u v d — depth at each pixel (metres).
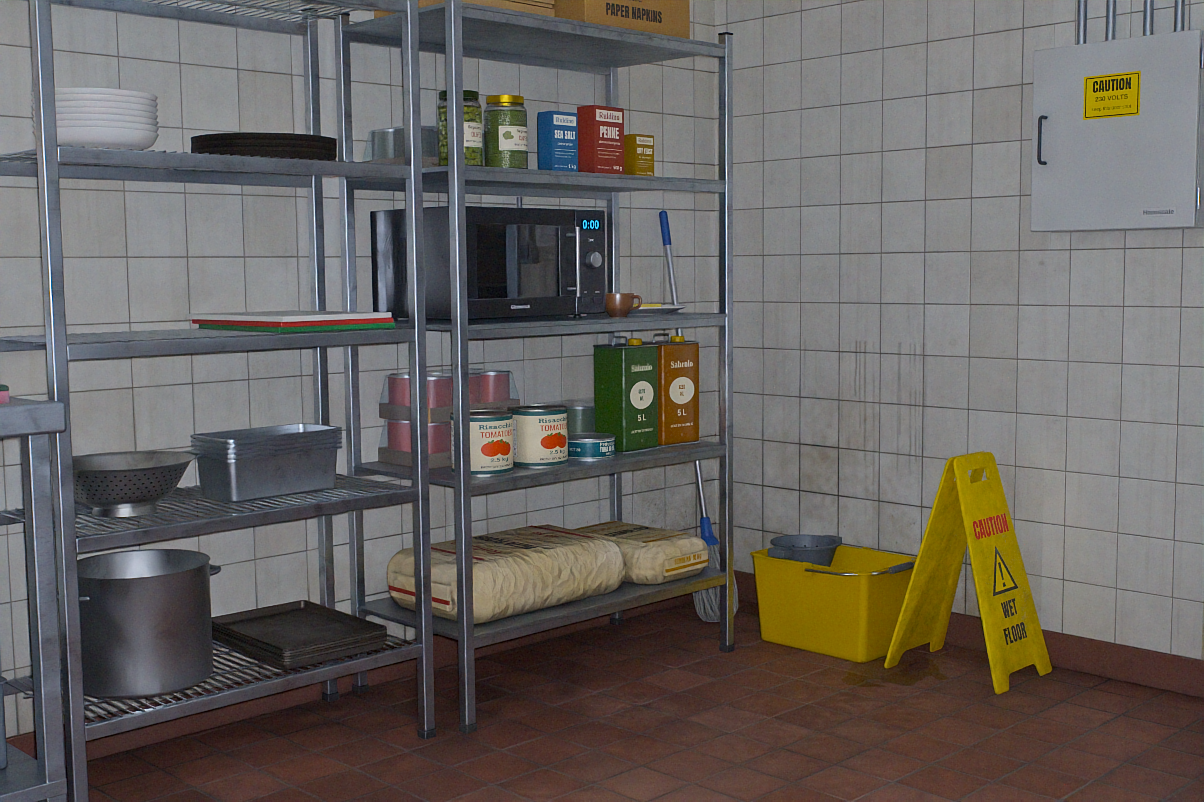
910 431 4.161
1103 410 3.720
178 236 3.291
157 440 3.285
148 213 3.235
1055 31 3.738
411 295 3.239
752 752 3.222
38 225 3.056
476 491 3.349
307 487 3.201
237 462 3.057
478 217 3.368
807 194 4.368
